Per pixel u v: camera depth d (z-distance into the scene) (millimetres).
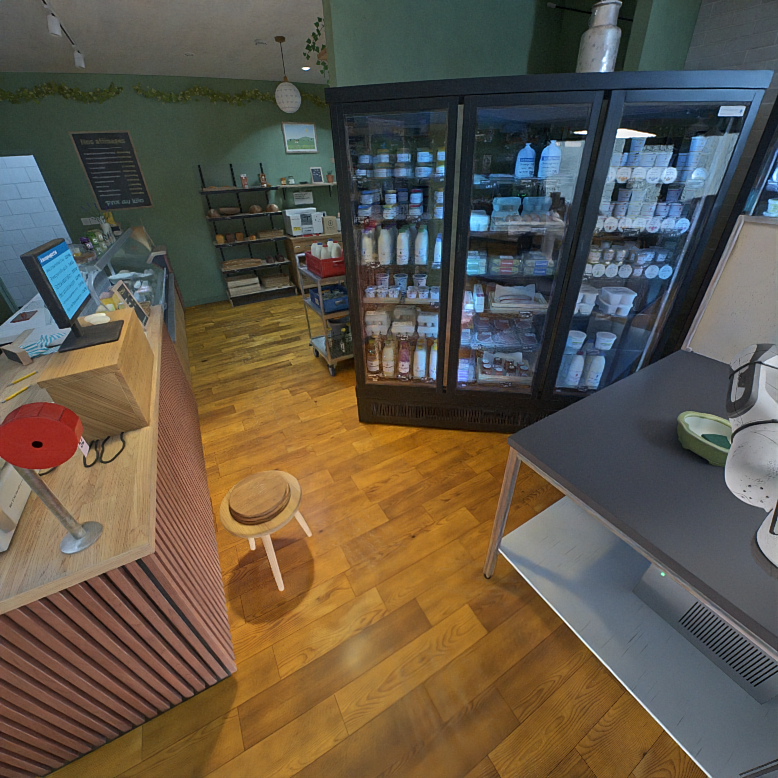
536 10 2401
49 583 713
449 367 2226
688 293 2381
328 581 1611
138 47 3034
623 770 1041
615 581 1344
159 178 4332
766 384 707
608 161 1525
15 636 745
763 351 704
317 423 2645
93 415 1077
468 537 1786
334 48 1939
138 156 4132
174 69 3731
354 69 2036
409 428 2562
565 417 1232
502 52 2425
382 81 2141
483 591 1550
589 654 1323
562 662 1305
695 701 1012
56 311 1011
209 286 5202
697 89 1342
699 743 930
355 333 2200
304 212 5149
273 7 2480
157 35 2816
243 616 1484
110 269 3974
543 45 2552
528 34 2456
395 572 1640
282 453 2370
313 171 5111
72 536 800
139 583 876
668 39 1868
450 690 1246
